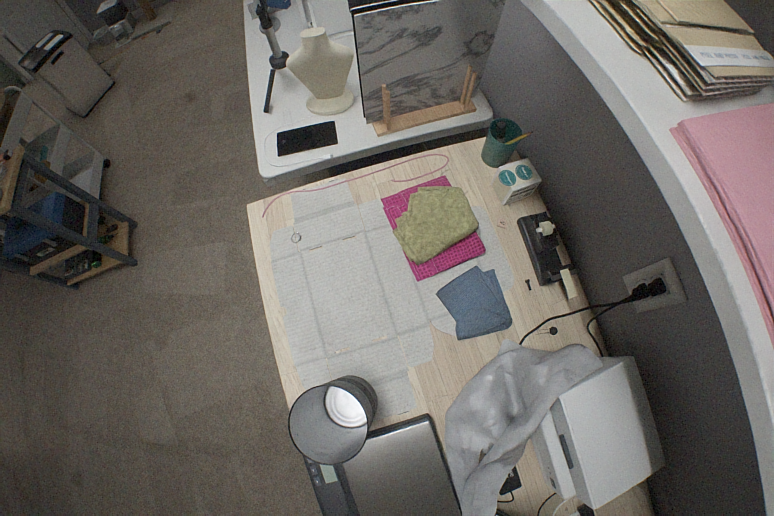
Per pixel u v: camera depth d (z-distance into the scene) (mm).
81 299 1333
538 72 542
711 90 148
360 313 596
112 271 1382
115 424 1151
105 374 1222
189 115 1679
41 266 1047
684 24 145
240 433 1173
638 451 382
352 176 686
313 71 627
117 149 1624
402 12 455
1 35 1516
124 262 1315
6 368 1188
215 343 1286
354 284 612
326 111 726
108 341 1272
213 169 1553
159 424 1166
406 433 493
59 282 1215
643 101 160
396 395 551
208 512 1057
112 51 1972
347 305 600
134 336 1284
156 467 1104
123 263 1395
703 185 142
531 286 613
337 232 644
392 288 610
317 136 711
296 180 1523
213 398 1214
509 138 663
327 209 660
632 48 177
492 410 506
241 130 1627
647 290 402
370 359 570
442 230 601
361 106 747
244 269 1388
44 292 1339
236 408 1205
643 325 468
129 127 1675
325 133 713
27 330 1266
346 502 470
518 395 526
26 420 1109
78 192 1052
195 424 1176
